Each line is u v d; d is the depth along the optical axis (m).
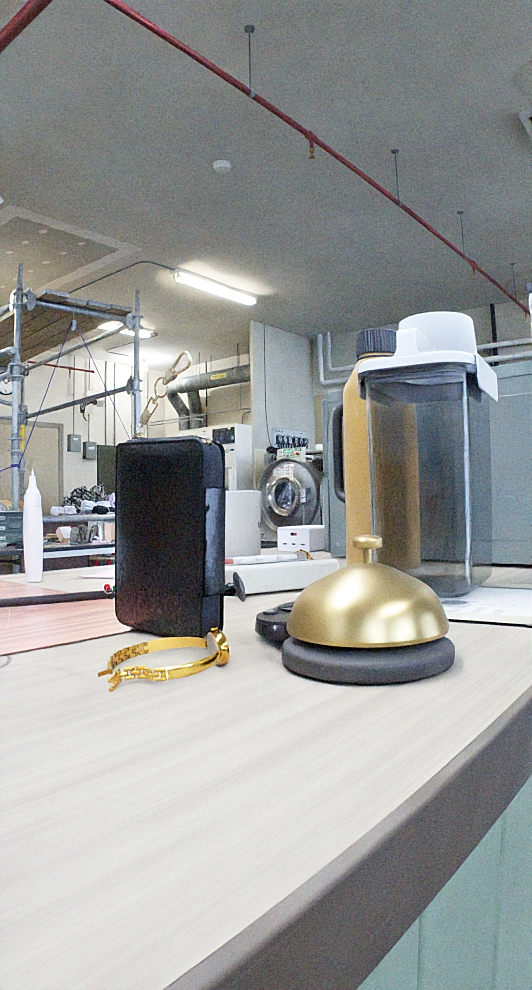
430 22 2.649
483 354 7.306
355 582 0.281
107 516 4.987
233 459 7.674
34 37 2.680
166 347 9.206
